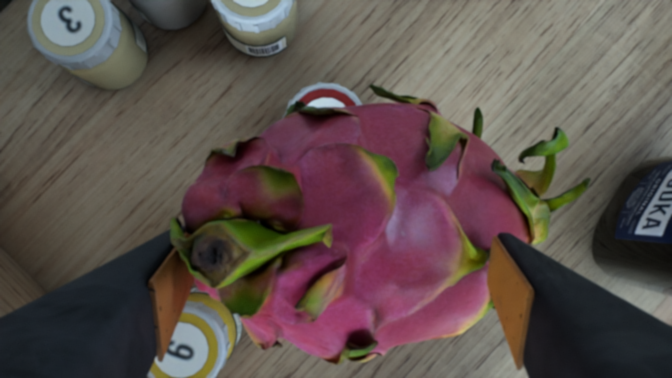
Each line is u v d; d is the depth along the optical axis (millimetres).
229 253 109
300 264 124
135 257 124
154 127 273
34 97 271
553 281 116
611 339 94
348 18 280
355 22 280
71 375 86
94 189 271
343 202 128
